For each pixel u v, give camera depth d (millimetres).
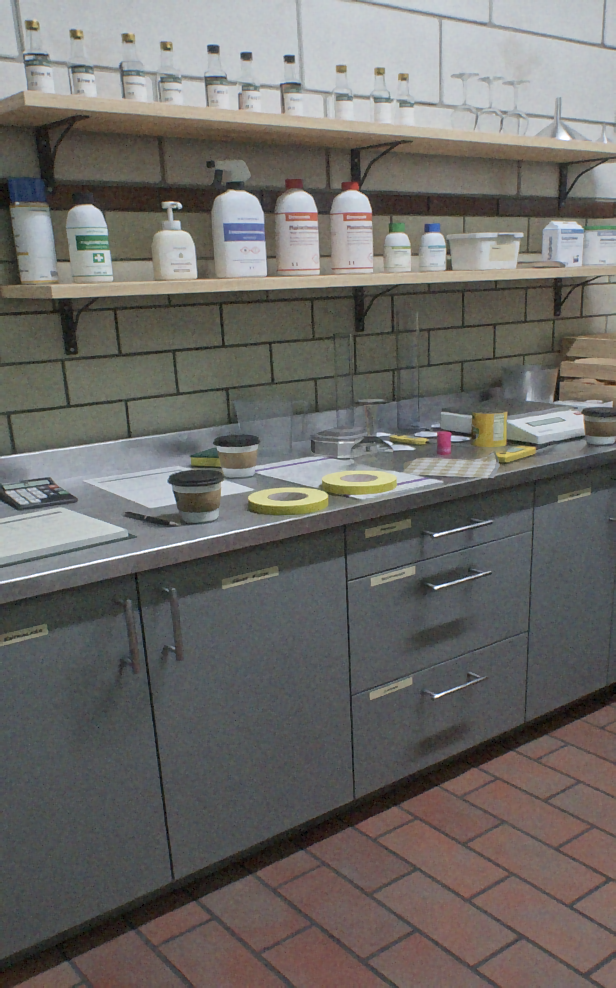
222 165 1813
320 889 1725
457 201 2373
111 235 1847
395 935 1601
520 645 2070
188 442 2050
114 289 1644
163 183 1892
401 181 2248
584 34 2493
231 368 2095
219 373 2079
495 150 2232
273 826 1745
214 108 1670
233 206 1834
